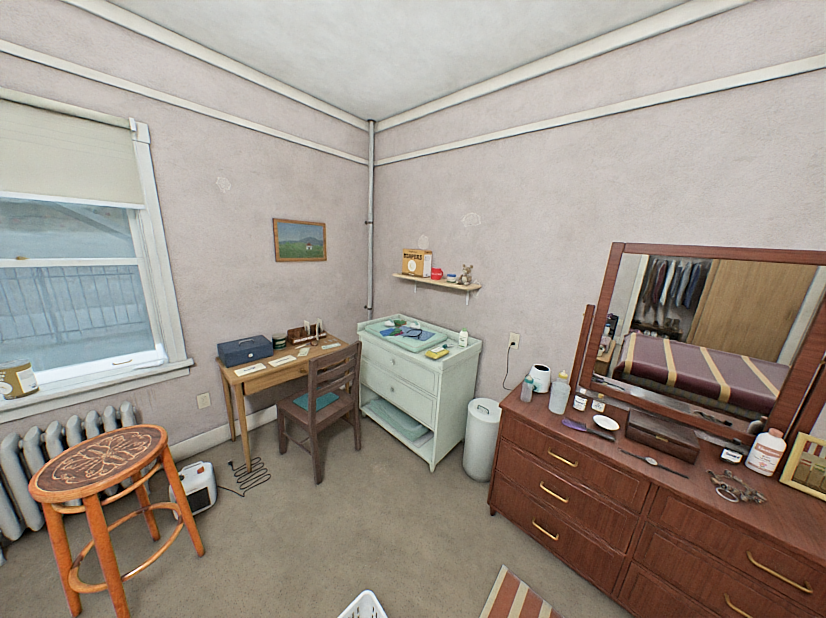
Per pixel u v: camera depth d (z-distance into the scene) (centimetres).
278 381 184.0
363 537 146.7
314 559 135.3
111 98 133.2
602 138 135.5
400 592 124.6
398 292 259.4
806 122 95.2
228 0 120.9
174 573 126.2
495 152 174.1
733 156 107.7
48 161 120.9
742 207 108.1
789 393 102.1
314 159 215.1
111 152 134.1
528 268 170.8
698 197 116.0
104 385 148.0
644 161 126.1
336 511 159.7
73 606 108.3
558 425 128.4
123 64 133.8
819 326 95.3
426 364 172.6
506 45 138.4
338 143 227.4
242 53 157.0
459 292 210.3
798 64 93.5
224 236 180.6
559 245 156.5
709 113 110.3
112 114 134.5
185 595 118.9
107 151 133.1
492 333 195.6
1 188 113.5
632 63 123.8
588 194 143.1
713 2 103.5
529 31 128.4
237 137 174.7
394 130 231.6
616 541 114.5
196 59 153.0
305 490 171.6
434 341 200.9
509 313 184.2
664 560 103.7
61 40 119.4
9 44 109.5
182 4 124.4
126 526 144.5
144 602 115.7
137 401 164.5
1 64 110.1
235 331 197.7
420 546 144.1
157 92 143.1
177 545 137.5
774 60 97.8
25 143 115.6
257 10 125.6
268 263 205.2
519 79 155.2
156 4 125.2
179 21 135.0
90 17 123.7
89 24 123.9
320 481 177.4
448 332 218.9
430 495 173.5
